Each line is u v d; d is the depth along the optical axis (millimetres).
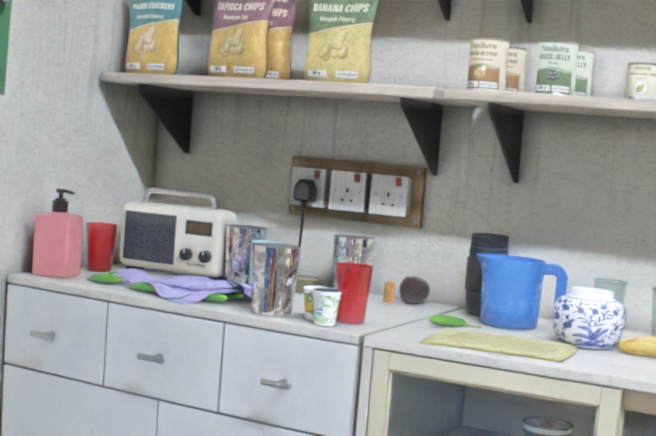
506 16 2206
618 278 2112
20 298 2162
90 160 2395
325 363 1845
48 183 2278
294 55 2435
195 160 2562
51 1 2225
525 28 2189
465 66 2250
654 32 2069
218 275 2322
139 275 2201
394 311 2115
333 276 2280
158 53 2329
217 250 2308
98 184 2429
